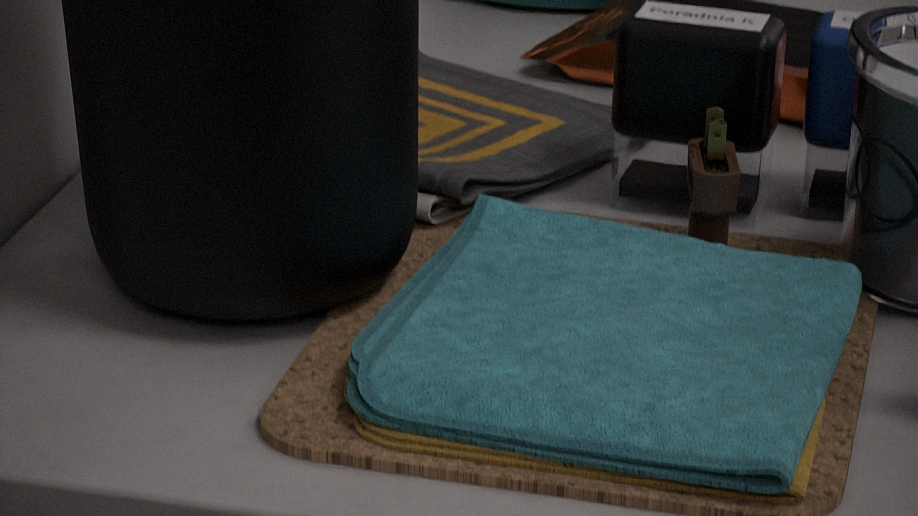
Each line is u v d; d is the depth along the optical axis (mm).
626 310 773
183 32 737
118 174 772
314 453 711
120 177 772
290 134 753
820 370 737
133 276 788
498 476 698
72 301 816
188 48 739
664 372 730
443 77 1010
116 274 798
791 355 744
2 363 770
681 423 698
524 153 929
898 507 695
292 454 715
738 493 689
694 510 686
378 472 707
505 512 686
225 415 739
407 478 704
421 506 688
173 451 716
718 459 686
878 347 798
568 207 909
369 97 766
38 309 809
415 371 726
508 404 712
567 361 736
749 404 711
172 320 804
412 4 782
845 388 759
